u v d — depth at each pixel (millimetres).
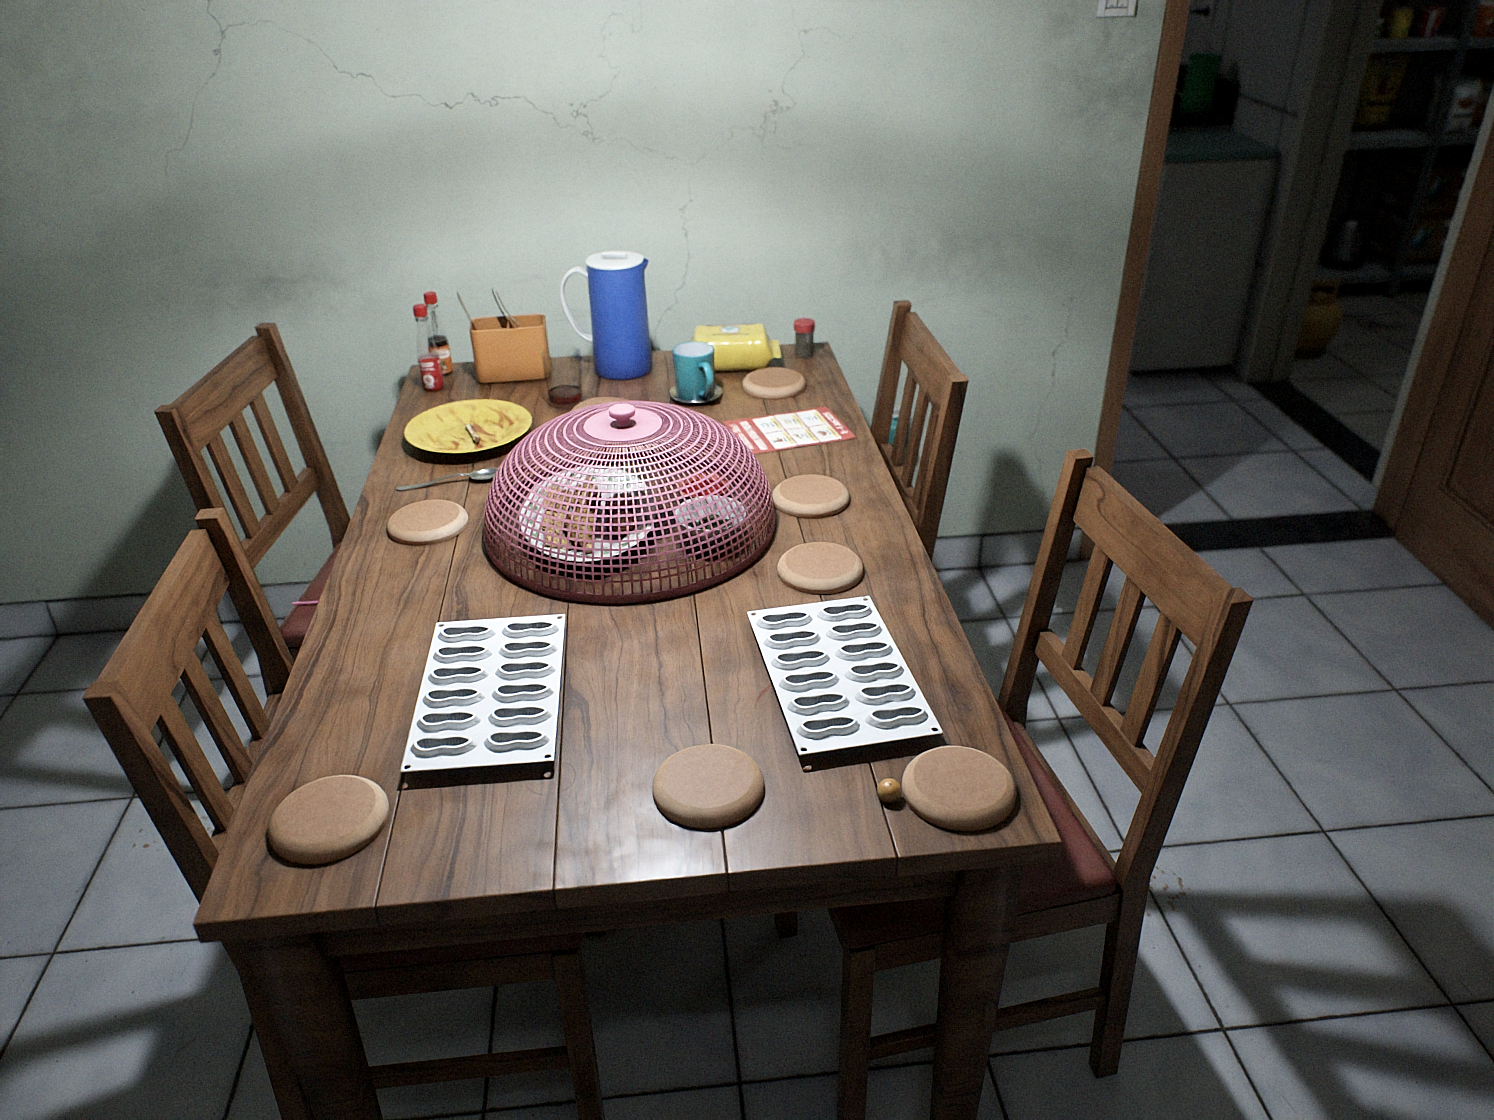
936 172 2511
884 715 1363
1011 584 3006
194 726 2562
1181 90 4412
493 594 1636
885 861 1193
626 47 2311
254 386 2136
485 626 1519
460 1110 1758
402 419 2163
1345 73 3569
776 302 2627
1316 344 4276
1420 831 2224
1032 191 2557
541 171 2419
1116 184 2569
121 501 2707
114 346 2514
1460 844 2194
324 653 1519
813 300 2634
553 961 1497
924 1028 1640
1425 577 3001
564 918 1255
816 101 2405
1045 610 1779
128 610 2863
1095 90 2456
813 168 2477
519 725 1356
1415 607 2883
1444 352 2954
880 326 2685
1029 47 2395
